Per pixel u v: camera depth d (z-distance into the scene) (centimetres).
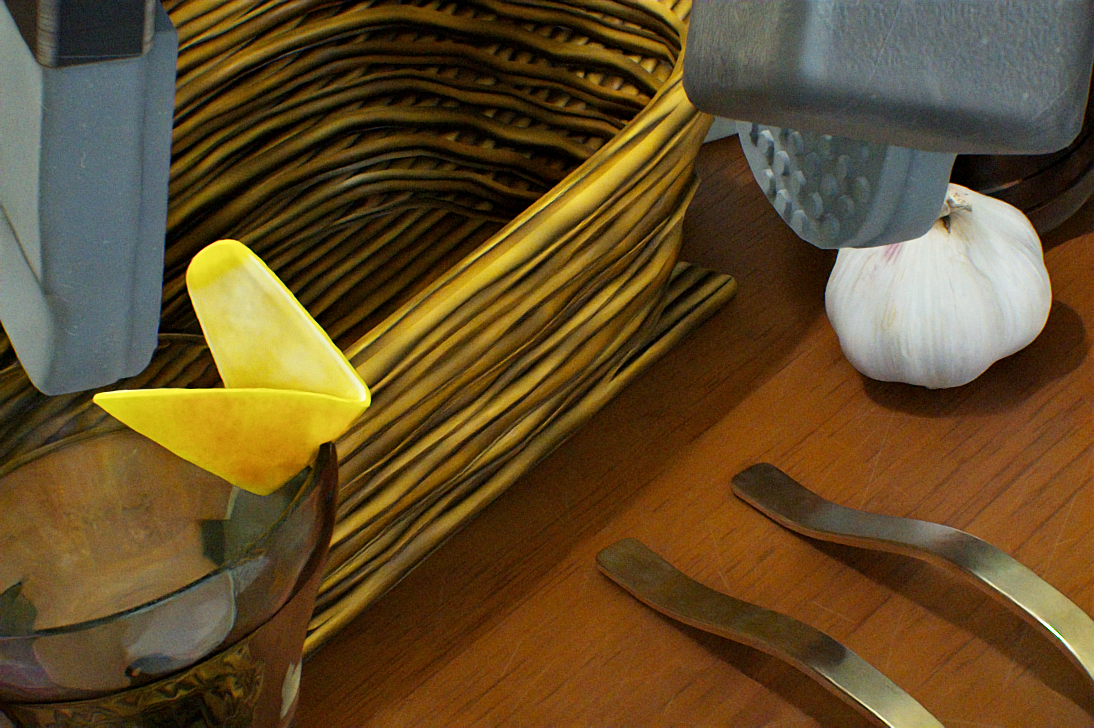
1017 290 73.1
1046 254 78.7
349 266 83.2
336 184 84.7
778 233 81.8
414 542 72.8
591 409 76.4
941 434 73.6
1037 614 64.2
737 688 67.7
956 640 67.6
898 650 67.7
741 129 39.3
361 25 83.9
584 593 71.2
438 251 83.0
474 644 70.5
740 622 67.4
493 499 74.5
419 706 69.1
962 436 73.4
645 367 77.5
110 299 32.6
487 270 69.2
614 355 76.2
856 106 22.1
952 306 72.3
